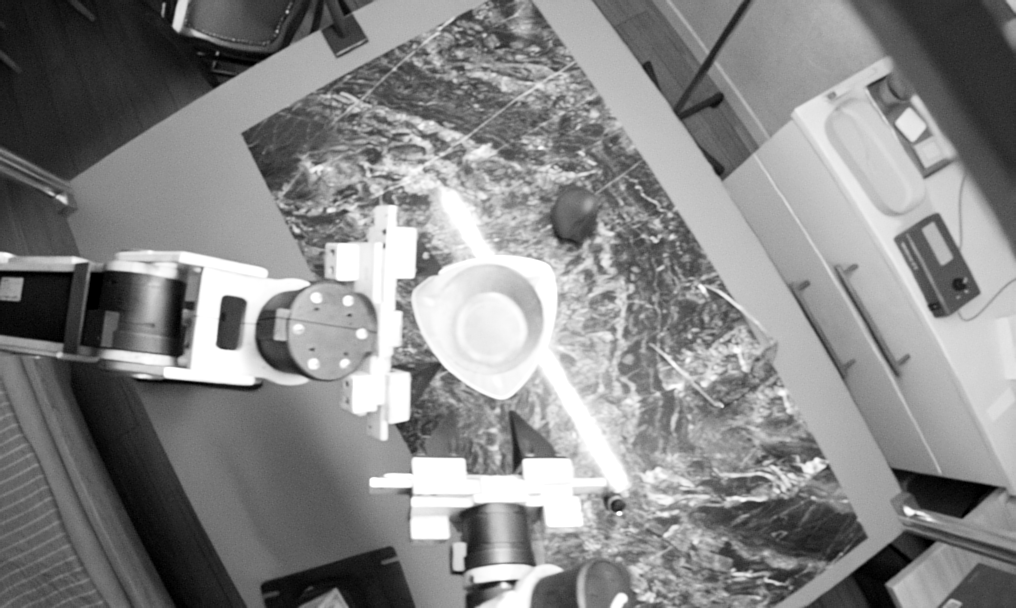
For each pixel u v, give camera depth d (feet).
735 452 2.789
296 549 2.753
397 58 3.128
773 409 2.817
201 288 1.189
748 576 2.692
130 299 1.179
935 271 2.911
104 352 1.159
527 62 3.113
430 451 1.664
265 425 2.848
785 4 4.626
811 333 2.878
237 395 2.872
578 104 3.072
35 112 6.304
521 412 2.837
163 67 6.345
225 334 1.352
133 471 5.656
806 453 2.779
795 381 2.842
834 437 2.794
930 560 3.136
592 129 3.049
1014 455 2.876
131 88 6.314
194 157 3.068
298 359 1.167
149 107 6.269
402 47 3.138
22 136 6.260
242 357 1.245
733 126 6.128
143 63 6.361
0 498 4.080
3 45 6.473
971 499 4.576
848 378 4.156
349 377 1.605
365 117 3.077
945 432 3.321
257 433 2.842
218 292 1.214
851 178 3.139
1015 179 0.453
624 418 2.824
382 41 3.153
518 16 3.158
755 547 2.714
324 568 2.706
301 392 2.871
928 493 5.108
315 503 2.788
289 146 3.060
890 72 3.194
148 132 3.098
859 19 0.526
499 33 3.143
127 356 1.163
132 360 1.166
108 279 1.191
